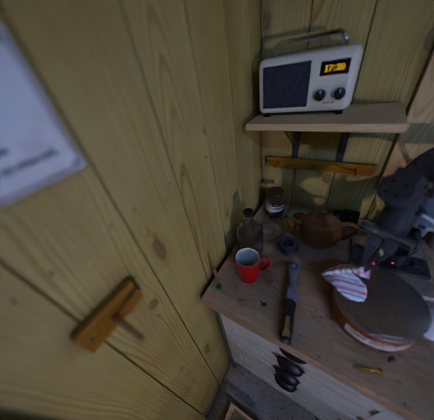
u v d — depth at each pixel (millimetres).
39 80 227
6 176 218
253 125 623
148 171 384
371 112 532
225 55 506
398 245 418
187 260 569
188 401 807
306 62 517
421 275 573
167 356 593
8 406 273
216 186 615
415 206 417
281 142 807
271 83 582
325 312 560
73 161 268
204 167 538
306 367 631
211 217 631
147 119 356
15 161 222
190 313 655
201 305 711
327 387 648
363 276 501
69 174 272
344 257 687
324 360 478
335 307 524
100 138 296
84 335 322
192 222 548
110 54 282
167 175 428
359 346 488
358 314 464
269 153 863
